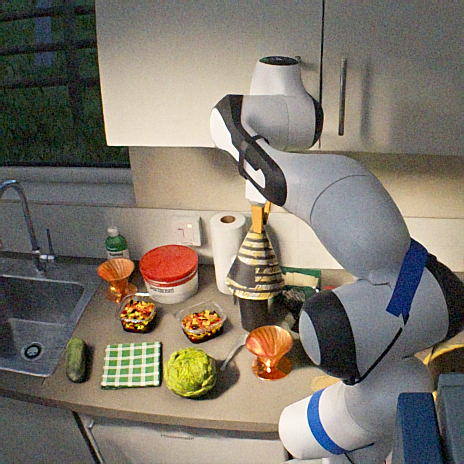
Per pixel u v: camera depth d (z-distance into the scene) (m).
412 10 1.156
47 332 1.615
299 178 0.764
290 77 0.947
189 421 1.231
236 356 1.420
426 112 1.266
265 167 0.782
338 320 0.662
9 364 1.248
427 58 1.207
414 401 0.187
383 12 1.154
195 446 1.326
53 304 1.623
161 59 1.160
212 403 1.271
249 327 1.493
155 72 1.172
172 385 1.235
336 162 0.771
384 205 0.713
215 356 1.411
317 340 0.663
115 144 1.242
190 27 1.134
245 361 1.408
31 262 1.649
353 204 0.706
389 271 0.708
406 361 0.721
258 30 1.151
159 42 1.142
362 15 1.154
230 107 0.867
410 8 1.154
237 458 1.354
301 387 1.351
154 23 1.121
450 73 1.227
